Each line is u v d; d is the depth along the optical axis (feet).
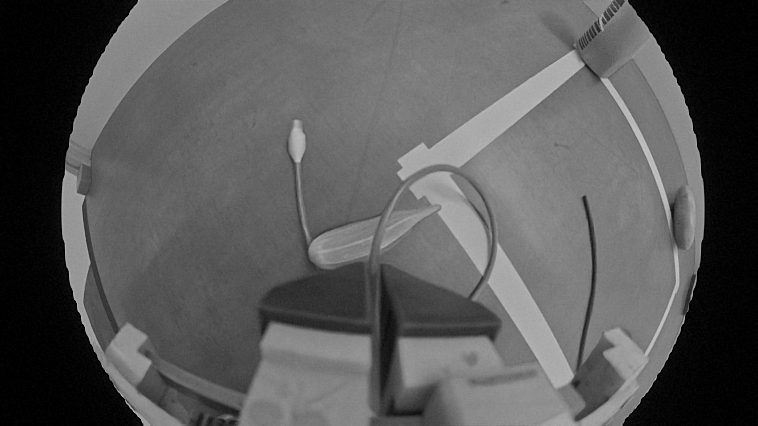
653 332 0.492
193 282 0.478
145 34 0.410
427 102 0.554
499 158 0.543
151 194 0.499
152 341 0.441
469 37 0.592
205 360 0.451
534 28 0.622
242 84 0.547
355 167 0.527
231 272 0.487
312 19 0.582
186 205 0.501
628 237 0.536
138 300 0.455
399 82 0.558
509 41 0.601
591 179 0.552
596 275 0.503
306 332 0.165
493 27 0.606
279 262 0.495
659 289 0.518
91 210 0.473
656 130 0.619
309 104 0.543
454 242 0.515
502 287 0.505
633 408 0.406
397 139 0.538
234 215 0.504
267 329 0.169
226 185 0.511
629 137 0.588
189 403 0.420
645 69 0.630
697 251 0.515
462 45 0.586
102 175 0.494
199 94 0.541
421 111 0.550
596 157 0.563
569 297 0.507
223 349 0.460
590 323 0.498
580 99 0.588
